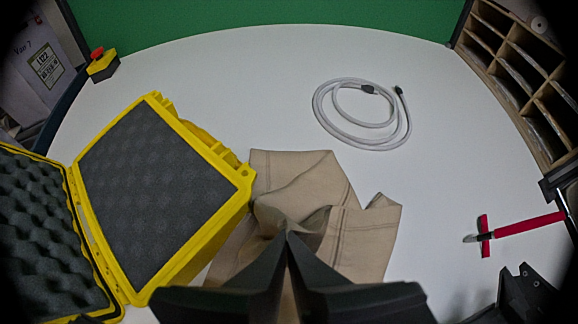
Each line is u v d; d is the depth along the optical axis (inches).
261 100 12.20
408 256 7.72
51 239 3.38
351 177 9.70
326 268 2.99
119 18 12.95
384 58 15.66
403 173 9.85
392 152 10.50
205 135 10.02
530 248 6.79
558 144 15.13
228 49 15.57
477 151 10.84
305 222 7.45
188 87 13.00
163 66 14.74
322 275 2.81
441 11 15.95
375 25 18.86
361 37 17.60
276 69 13.89
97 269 4.40
